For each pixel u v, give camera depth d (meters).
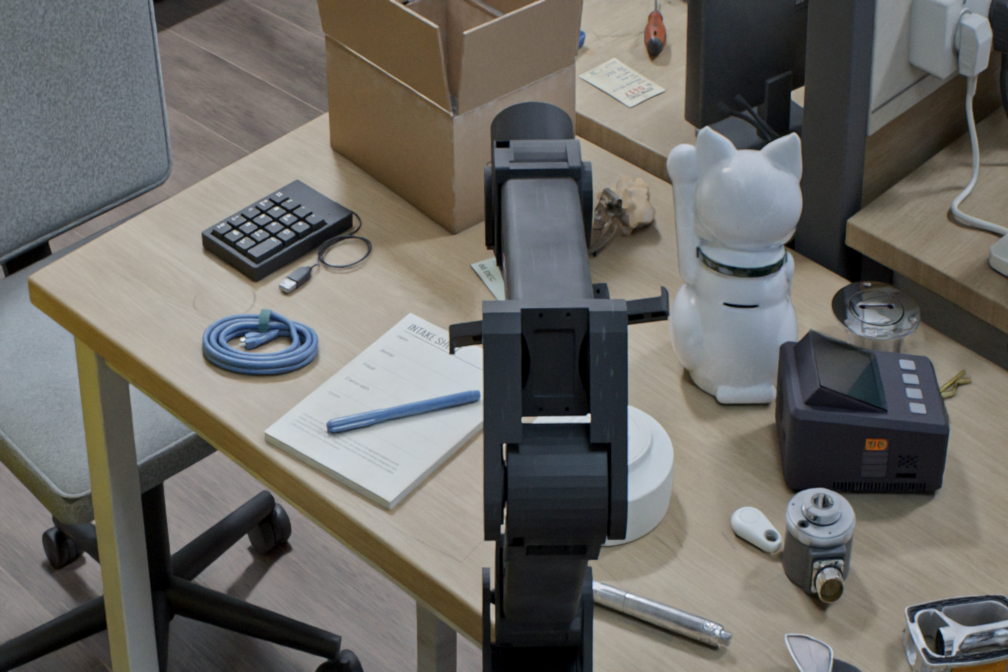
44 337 2.482
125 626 2.209
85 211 2.650
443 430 1.763
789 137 1.681
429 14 2.168
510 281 1.180
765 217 1.685
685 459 1.714
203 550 2.756
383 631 2.767
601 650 1.550
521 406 1.130
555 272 1.178
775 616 1.558
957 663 1.461
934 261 1.831
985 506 1.629
